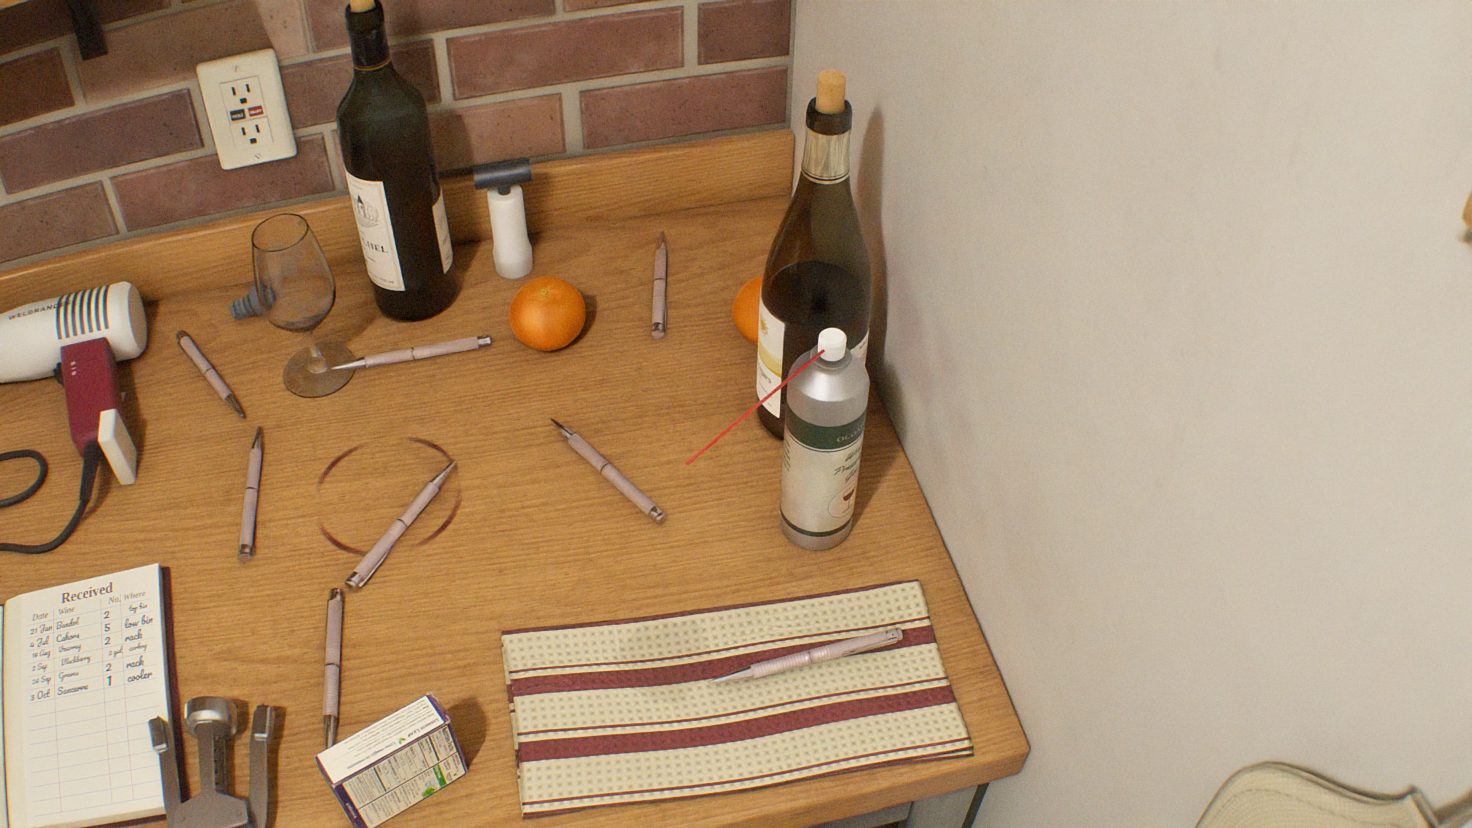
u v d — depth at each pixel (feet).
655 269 3.749
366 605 2.971
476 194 3.726
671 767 2.704
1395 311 1.349
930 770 2.726
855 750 2.741
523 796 2.643
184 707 2.634
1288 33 1.438
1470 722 1.289
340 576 3.024
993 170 2.455
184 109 3.285
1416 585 1.380
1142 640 2.159
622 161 3.778
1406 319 1.331
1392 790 1.458
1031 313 2.407
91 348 3.299
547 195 3.798
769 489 3.244
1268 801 1.499
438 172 3.705
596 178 3.799
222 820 2.463
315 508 3.160
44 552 3.021
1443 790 1.346
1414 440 1.352
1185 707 2.029
